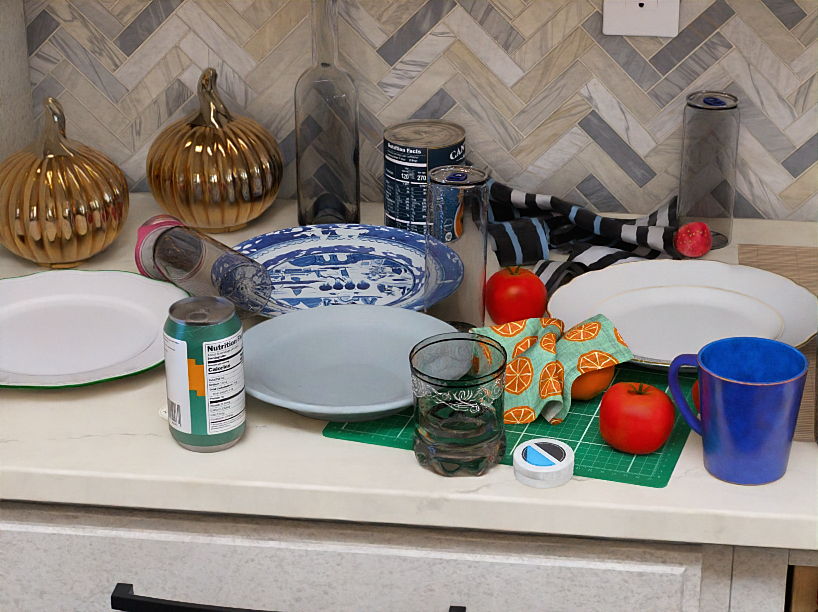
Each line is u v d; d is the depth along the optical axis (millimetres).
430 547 1646
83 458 1653
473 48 2107
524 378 1718
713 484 1607
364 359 1809
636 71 2094
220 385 1631
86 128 2205
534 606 1649
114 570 1690
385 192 2085
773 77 2077
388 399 1736
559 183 2157
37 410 1735
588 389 1709
